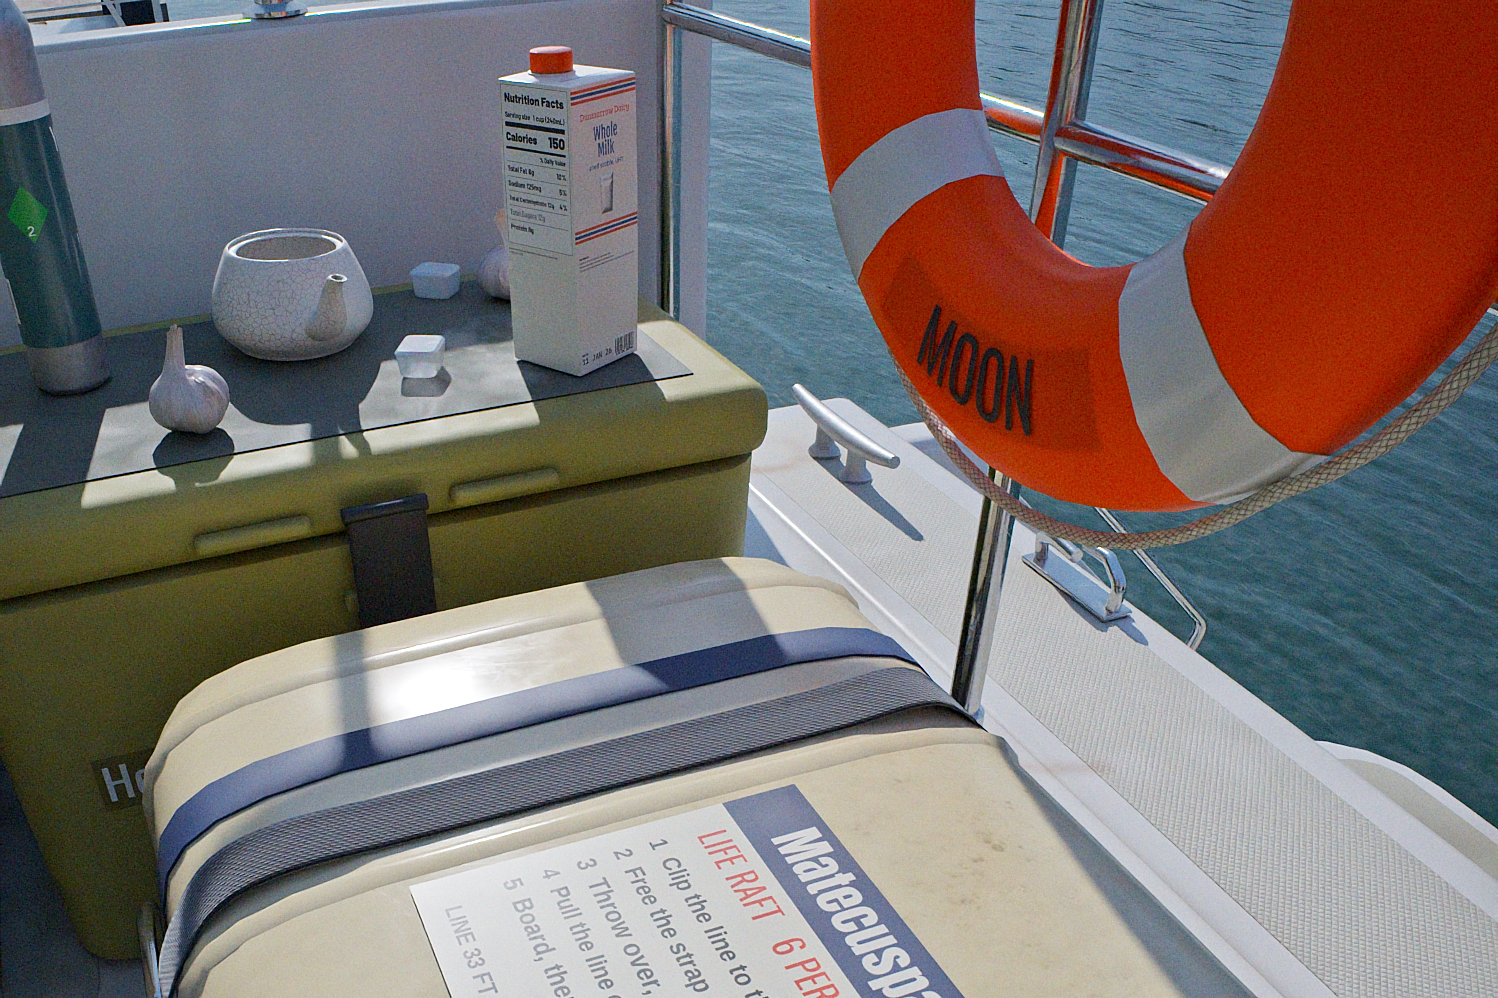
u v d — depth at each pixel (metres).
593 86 0.860
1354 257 0.462
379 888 0.601
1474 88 0.406
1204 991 0.543
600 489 0.962
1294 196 0.477
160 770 0.730
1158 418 0.575
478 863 0.611
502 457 0.911
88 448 0.903
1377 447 0.504
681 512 0.991
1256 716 1.060
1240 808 0.967
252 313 0.979
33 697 0.892
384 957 0.567
